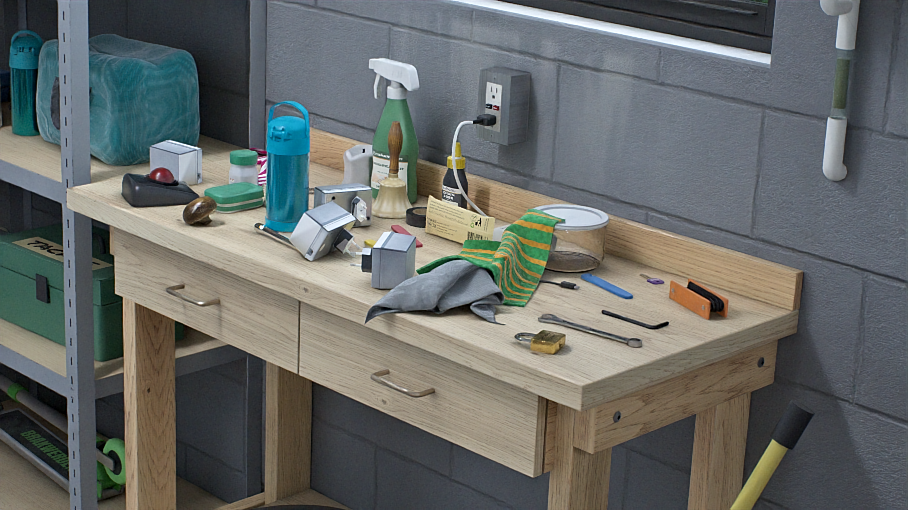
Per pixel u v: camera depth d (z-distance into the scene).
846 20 2.400
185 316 2.908
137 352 3.111
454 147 2.835
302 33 3.279
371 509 3.390
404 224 2.917
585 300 2.576
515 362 2.326
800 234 2.558
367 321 2.479
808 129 2.515
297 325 2.696
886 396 2.502
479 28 2.948
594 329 2.439
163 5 3.577
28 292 3.468
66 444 3.868
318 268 2.667
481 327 2.442
